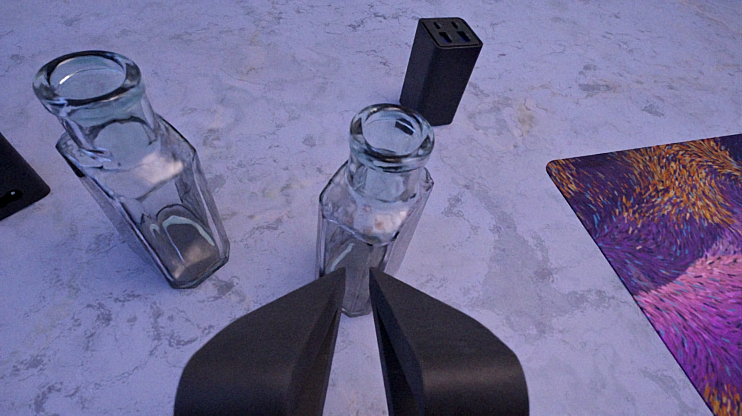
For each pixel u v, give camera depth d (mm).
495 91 371
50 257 212
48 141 256
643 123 379
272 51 353
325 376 108
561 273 259
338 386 197
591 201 302
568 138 346
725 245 297
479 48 272
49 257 212
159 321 201
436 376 68
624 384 221
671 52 481
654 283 265
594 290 255
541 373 217
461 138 324
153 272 216
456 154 311
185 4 375
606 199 306
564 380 217
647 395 219
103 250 219
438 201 279
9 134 255
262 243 237
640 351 235
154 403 180
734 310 262
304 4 410
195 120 288
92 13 344
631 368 227
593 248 276
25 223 221
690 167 347
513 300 242
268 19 382
